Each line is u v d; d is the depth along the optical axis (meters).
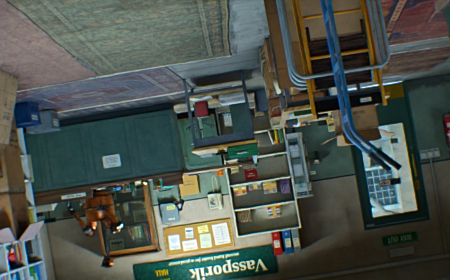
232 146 10.150
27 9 5.590
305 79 5.953
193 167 14.175
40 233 14.175
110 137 12.446
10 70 7.754
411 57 11.444
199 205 14.586
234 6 6.563
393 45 10.021
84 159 12.445
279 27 6.291
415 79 14.542
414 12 7.977
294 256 14.502
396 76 13.704
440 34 9.672
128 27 6.709
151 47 7.749
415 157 14.515
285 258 14.506
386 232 14.469
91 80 9.154
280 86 6.356
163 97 11.712
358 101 5.738
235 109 12.405
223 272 14.511
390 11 7.742
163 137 12.422
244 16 7.011
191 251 14.548
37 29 6.245
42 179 12.453
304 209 14.528
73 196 12.403
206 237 14.549
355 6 6.248
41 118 10.995
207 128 14.193
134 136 12.435
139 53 7.963
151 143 12.424
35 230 8.697
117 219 12.988
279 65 6.333
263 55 8.627
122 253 14.196
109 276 14.587
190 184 14.396
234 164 12.349
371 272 14.450
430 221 14.452
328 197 14.523
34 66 7.755
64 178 12.444
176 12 6.437
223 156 14.306
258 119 14.597
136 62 8.449
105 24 6.461
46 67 7.910
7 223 8.279
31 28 6.179
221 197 14.538
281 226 14.514
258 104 12.611
